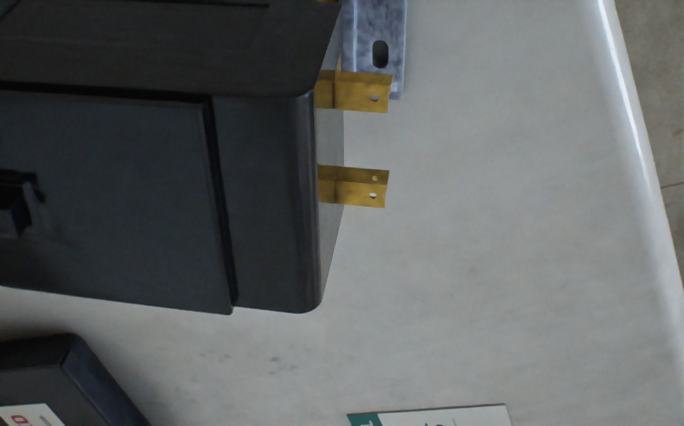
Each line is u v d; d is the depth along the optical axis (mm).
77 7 156
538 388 293
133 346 319
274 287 156
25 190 145
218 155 137
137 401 345
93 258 155
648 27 1130
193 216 143
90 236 151
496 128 223
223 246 148
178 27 148
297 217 144
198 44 143
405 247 258
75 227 150
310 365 307
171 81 132
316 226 148
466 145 229
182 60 138
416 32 208
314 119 134
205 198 140
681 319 262
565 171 229
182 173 137
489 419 309
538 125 220
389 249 260
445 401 307
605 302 259
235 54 139
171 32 146
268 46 140
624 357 275
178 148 133
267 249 150
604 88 209
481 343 282
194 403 338
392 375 302
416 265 263
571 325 269
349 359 300
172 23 149
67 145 137
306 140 134
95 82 133
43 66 138
